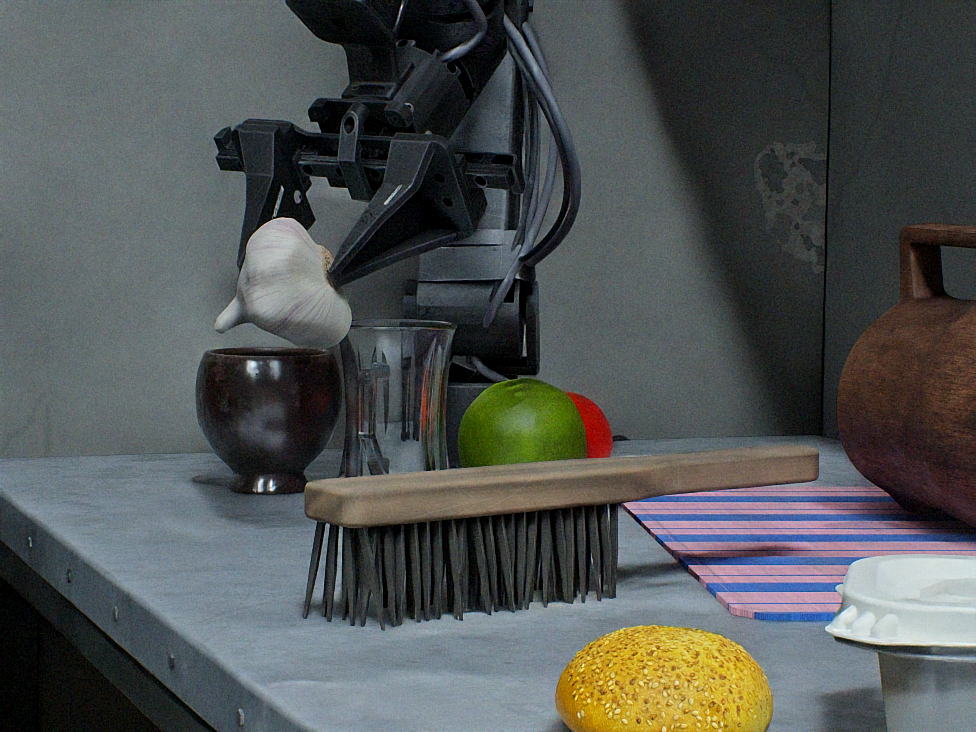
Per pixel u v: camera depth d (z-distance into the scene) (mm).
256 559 1182
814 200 1798
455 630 1008
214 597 1077
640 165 1747
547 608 1058
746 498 1399
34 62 1590
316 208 1665
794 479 1155
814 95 1791
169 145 1626
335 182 1254
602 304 1745
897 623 764
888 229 1719
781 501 1389
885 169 1721
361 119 1220
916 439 1231
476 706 866
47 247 1603
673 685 787
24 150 1593
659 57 1745
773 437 1754
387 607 1059
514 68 1526
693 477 1116
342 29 1211
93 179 1610
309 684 900
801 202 1794
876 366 1281
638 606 1069
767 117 1779
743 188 1777
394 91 1227
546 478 1053
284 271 1148
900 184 1702
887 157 1718
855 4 1757
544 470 1067
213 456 1596
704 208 1767
